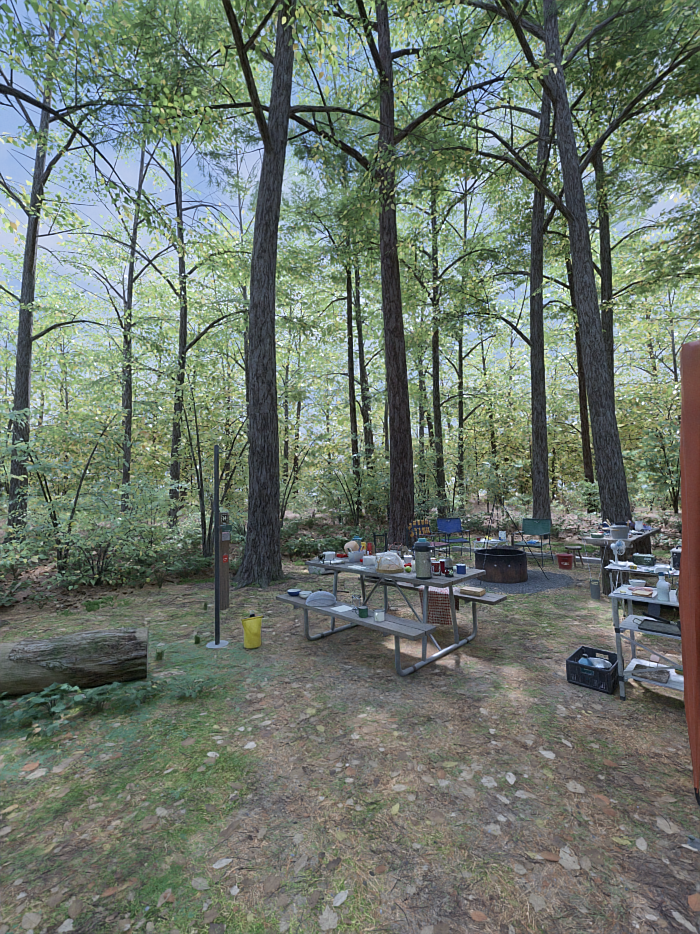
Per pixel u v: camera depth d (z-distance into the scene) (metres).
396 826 1.805
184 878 1.587
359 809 1.910
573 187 9.229
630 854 1.632
